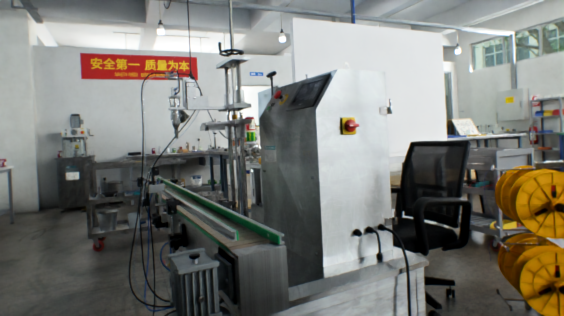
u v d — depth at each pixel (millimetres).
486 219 3274
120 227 3698
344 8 7577
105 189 6319
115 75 6397
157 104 6683
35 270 2958
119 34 8525
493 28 8721
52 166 6001
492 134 5699
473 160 2955
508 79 8448
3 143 5566
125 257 3185
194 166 6943
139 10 6495
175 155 6079
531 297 1632
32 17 5653
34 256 3345
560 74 7450
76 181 5629
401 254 1387
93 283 2613
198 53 6993
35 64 5919
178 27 6889
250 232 1093
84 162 5677
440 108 2904
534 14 7853
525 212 1633
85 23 6367
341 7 7508
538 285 1627
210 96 7080
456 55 9725
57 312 2182
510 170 1903
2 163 4676
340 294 1198
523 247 1819
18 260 3251
